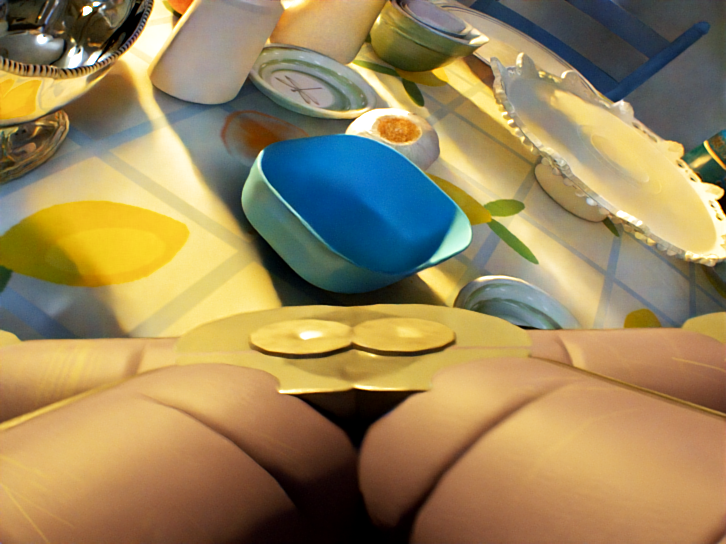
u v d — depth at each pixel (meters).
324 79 0.408
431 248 0.311
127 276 0.234
